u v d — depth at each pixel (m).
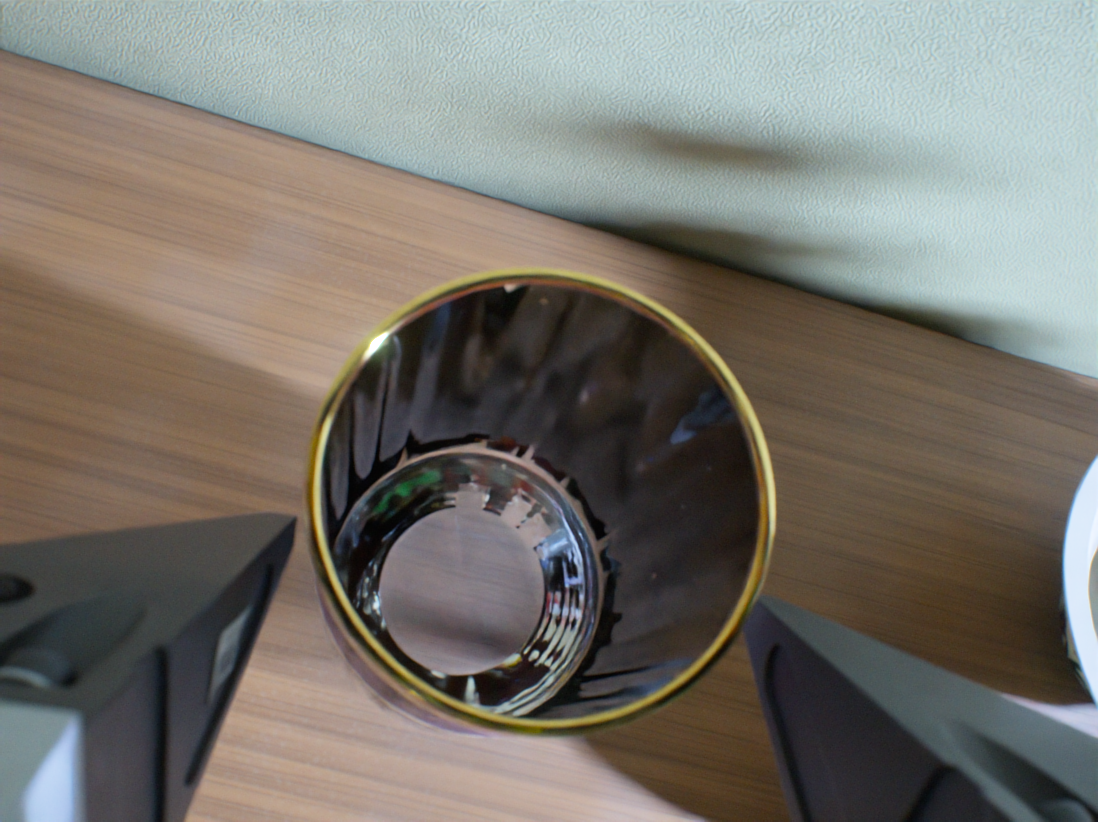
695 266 0.286
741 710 0.242
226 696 0.092
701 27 0.201
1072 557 0.220
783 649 0.109
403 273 0.266
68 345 0.241
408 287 0.265
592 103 0.235
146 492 0.232
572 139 0.252
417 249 0.270
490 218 0.278
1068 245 0.245
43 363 0.238
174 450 0.237
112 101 0.268
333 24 0.229
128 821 0.066
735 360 0.278
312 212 0.268
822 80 0.208
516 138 0.258
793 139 0.230
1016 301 0.277
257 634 0.102
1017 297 0.275
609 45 0.214
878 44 0.194
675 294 0.281
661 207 0.274
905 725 0.079
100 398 0.238
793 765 0.101
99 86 0.268
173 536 0.094
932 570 0.266
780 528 0.262
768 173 0.246
